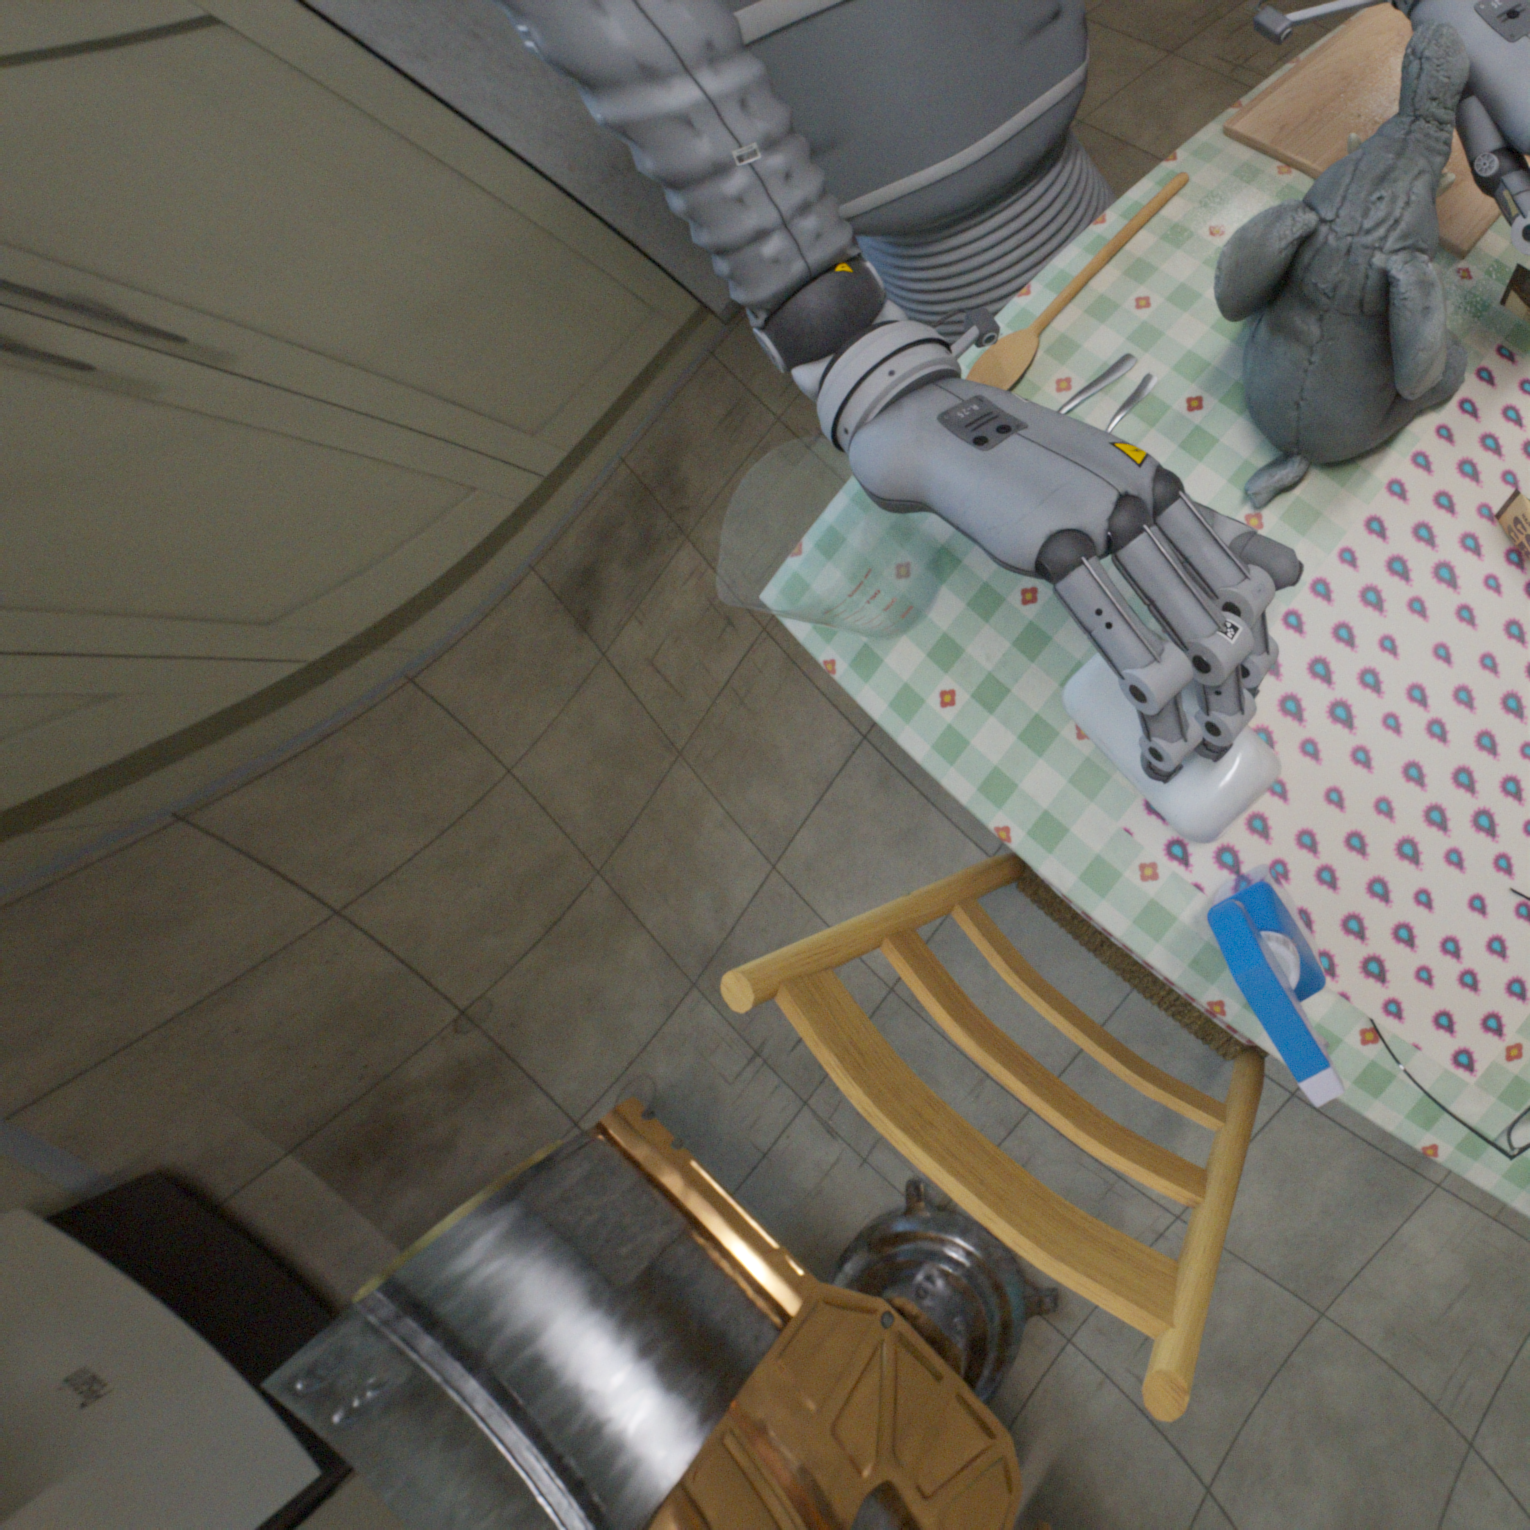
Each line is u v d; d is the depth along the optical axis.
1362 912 0.527
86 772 1.155
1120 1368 1.072
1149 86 1.624
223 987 1.224
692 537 1.396
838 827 1.277
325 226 0.938
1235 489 0.595
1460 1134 0.494
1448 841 0.537
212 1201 1.161
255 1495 0.986
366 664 1.290
